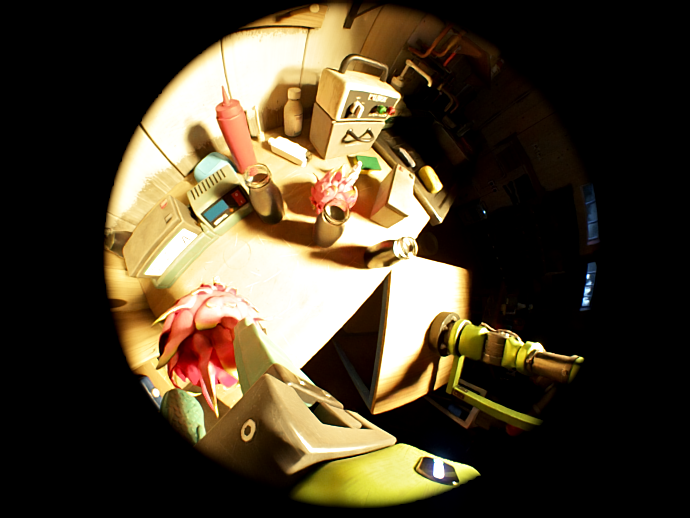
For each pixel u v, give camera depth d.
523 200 1.049
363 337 1.180
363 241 0.350
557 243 0.904
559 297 1.048
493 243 1.724
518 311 2.146
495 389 0.981
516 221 1.435
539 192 0.915
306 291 0.281
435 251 1.384
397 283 0.397
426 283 0.442
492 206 1.683
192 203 0.155
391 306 0.377
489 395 0.639
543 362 0.092
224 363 0.051
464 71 0.394
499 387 0.830
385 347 0.349
